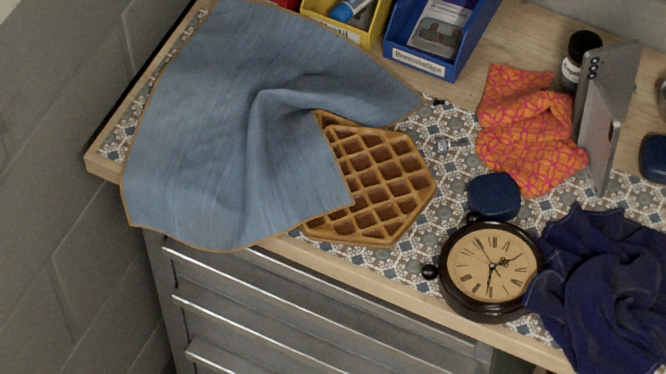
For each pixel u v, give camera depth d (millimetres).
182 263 2035
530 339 1739
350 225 1793
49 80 1791
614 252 1767
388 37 1954
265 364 2279
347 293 1869
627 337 1716
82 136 1939
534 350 1732
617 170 1870
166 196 1859
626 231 1818
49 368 2133
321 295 1981
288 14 1992
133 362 2460
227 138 1900
